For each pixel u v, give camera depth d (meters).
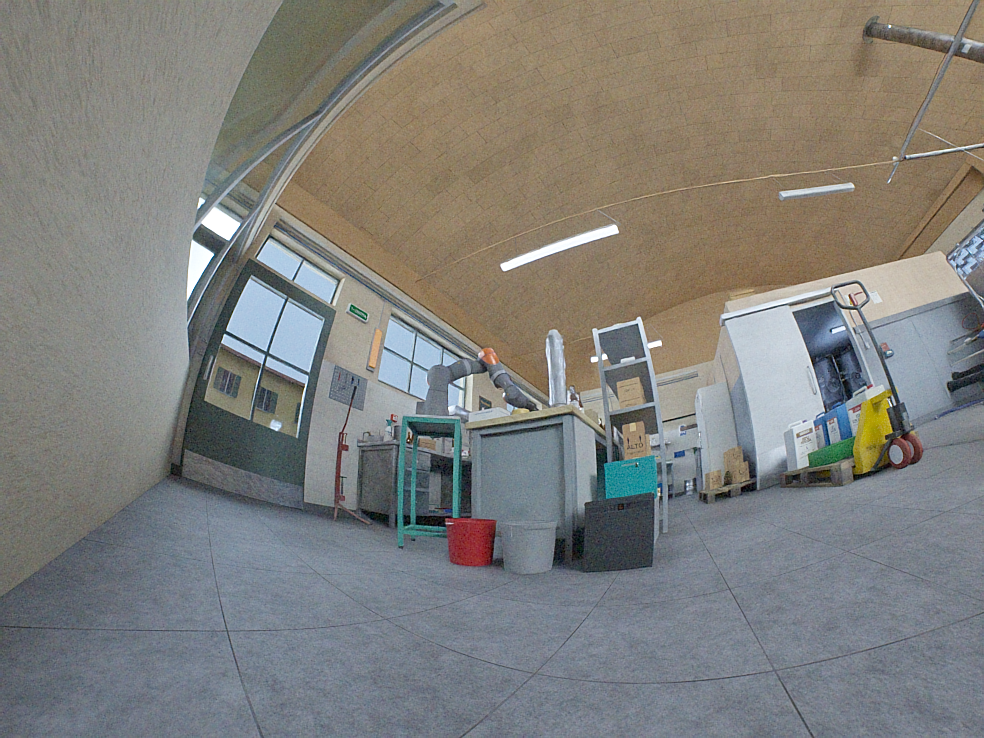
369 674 0.228
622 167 3.727
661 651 0.265
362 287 3.636
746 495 2.012
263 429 2.072
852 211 1.834
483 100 2.585
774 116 1.607
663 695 0.149
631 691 0.181
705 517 1.663
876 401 0.531
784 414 2.019
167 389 0.761
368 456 3.022
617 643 0.346
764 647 0.141
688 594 0.479
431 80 2.145
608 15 1.246
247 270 2.049
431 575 0.989
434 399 2.066
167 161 0.141
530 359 7.643
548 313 6.599
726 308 2.979
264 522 1.118
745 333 2.607
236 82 0.152
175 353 0.776
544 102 2.691
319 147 2.362
